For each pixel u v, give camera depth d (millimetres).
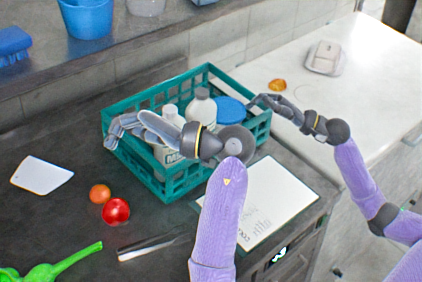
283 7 2147
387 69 2023
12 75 938
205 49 1913
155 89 1534
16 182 1368
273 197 1441
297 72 1925
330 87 1878
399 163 1917
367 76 1966
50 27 1074
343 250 1983
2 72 941
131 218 1330
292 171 1537
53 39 1042
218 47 1964
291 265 1557
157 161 1297
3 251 1210
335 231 1752
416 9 3542
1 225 1263
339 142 1216
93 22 1030
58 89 1510
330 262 1930
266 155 1569
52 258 1213
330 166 1561
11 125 1454
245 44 2084
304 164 1566
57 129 1541
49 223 1286
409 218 1247
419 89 1944
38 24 1077
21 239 1241
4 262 1189
